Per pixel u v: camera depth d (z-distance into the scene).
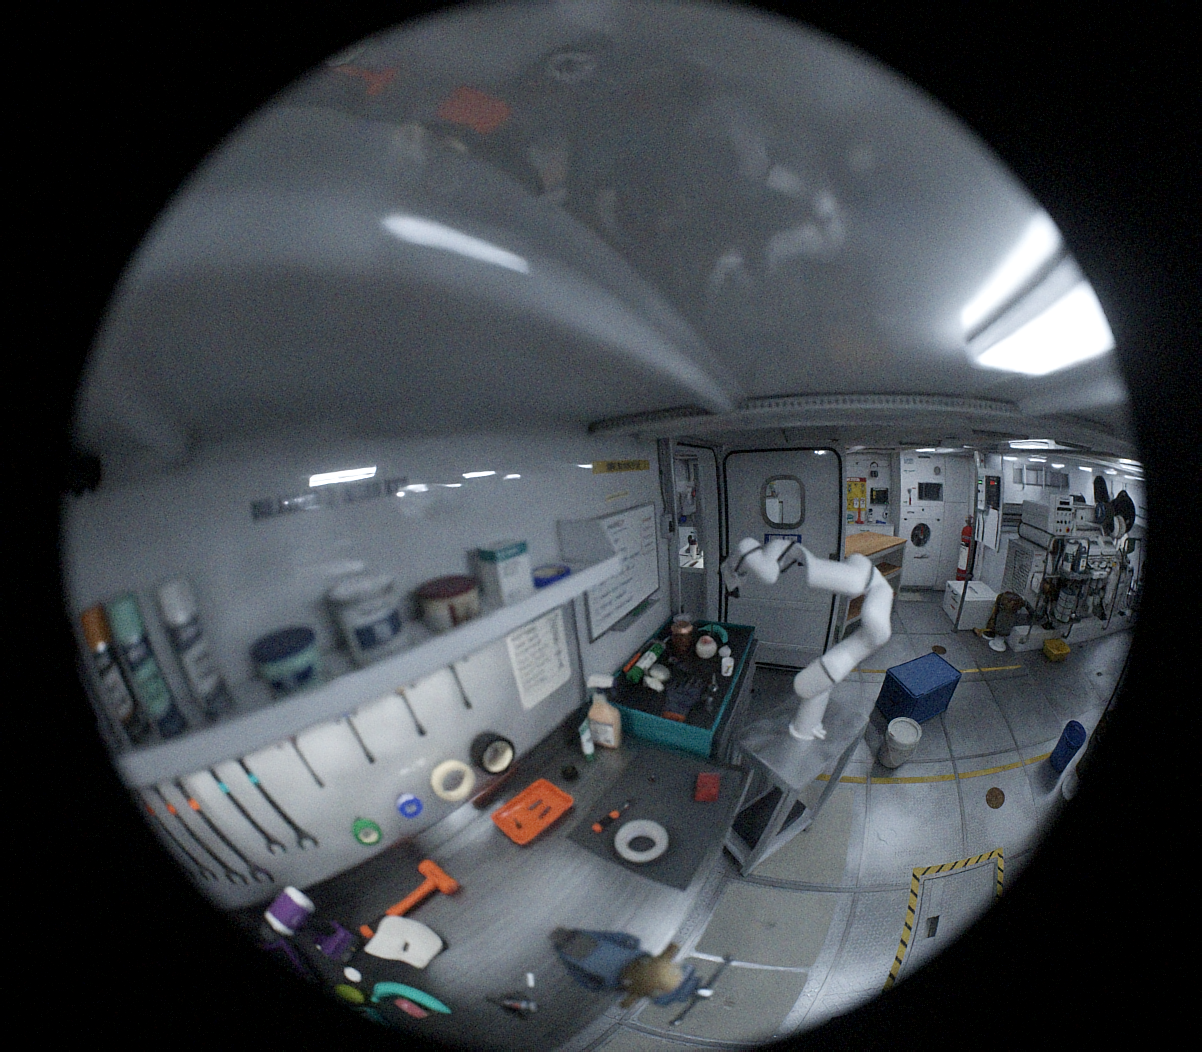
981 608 1.671
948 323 0.167
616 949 0.203
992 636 1.439
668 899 0.357
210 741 0.103
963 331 0.164
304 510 0.383
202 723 0.125
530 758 0.793
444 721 0.579
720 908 0.615
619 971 0.147
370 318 0.200
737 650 1.256
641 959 0.151
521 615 0.553
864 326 0.254
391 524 0.529
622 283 0.228
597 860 0.489
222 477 0.249
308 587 0.388
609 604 1.151
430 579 0.600
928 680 1.244
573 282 0.214
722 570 1.068
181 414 0.131
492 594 0.630
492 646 0.709
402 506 0.547
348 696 0.288
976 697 1.033
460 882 0.383
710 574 2.583
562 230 0.151
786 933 0.362
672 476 1.530
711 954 0.375
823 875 0.590
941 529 2.685
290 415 0.330
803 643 2.222
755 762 0.793
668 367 0.400
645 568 1.383
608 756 0.865
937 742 0.956
